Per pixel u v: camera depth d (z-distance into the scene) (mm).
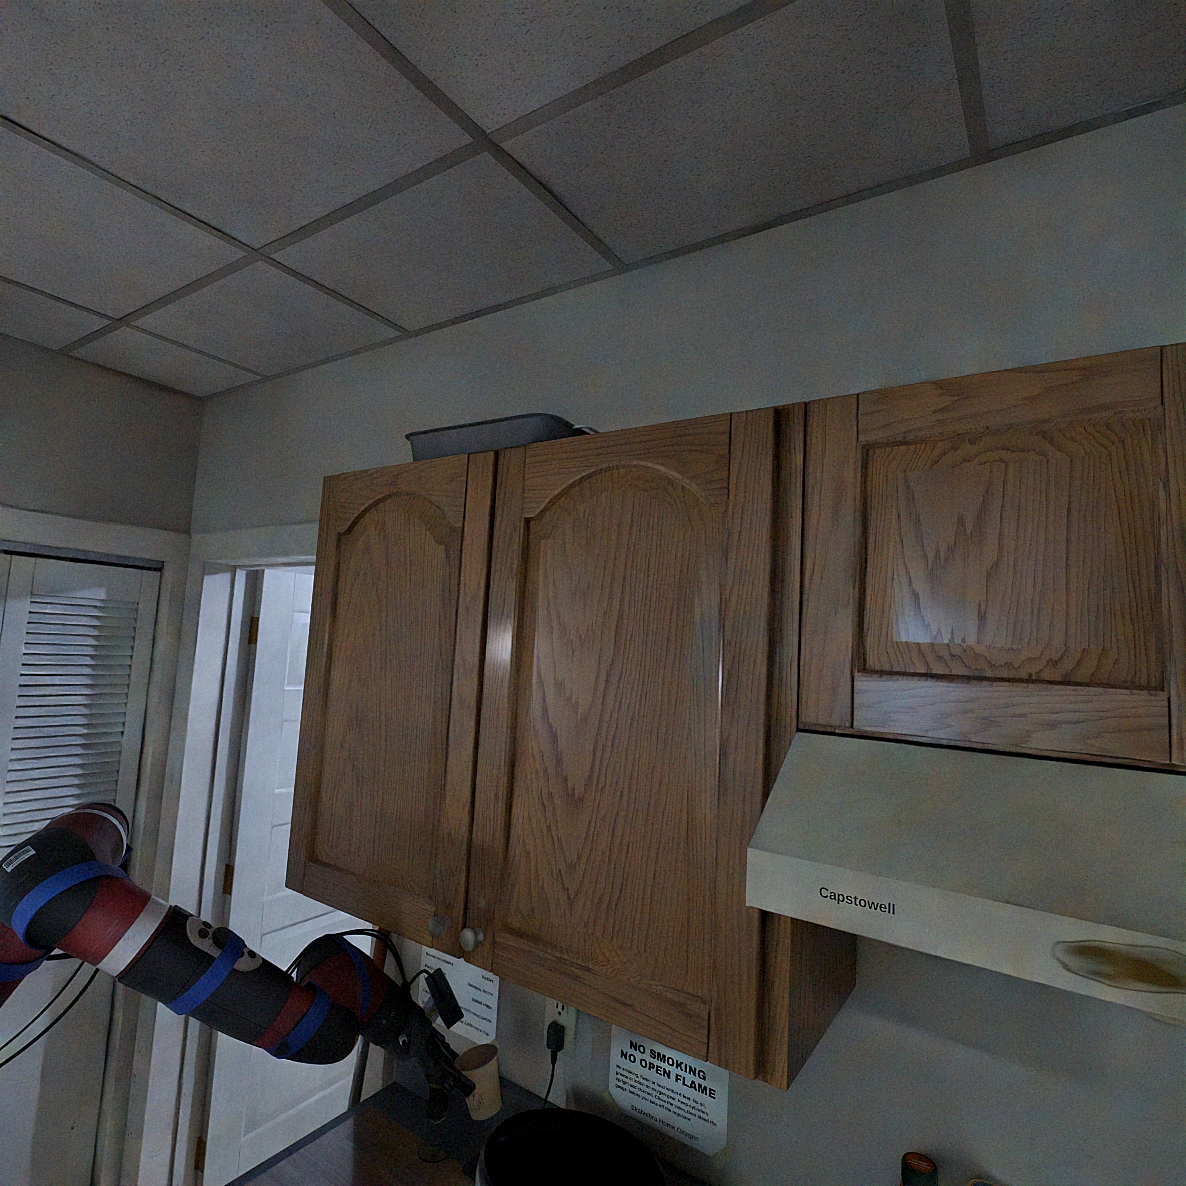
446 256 1331
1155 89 870
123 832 944
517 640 986
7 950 901
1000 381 675
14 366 1838
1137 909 492
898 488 718
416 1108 1347
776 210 1143
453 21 824
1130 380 618
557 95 926
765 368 1161
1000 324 970
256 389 2073
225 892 2146
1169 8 762
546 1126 1095
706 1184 1064
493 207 1172
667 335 1277
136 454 2080
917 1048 930
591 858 876
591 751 893
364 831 1119
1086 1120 825
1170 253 871
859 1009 975
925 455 712
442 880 1011
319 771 1209
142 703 2115
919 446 719
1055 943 503
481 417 1526
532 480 999
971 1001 902
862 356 1073
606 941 852
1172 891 496
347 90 938
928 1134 912
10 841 1850
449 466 1099
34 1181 1892
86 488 1972
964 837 583
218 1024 849
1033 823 576
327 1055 908
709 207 1145
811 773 697
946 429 698
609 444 929
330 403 1852
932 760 667
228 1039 2117
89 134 1052
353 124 1000
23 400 1853
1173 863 514
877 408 738
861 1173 951
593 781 887
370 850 1106
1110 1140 811
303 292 1504
